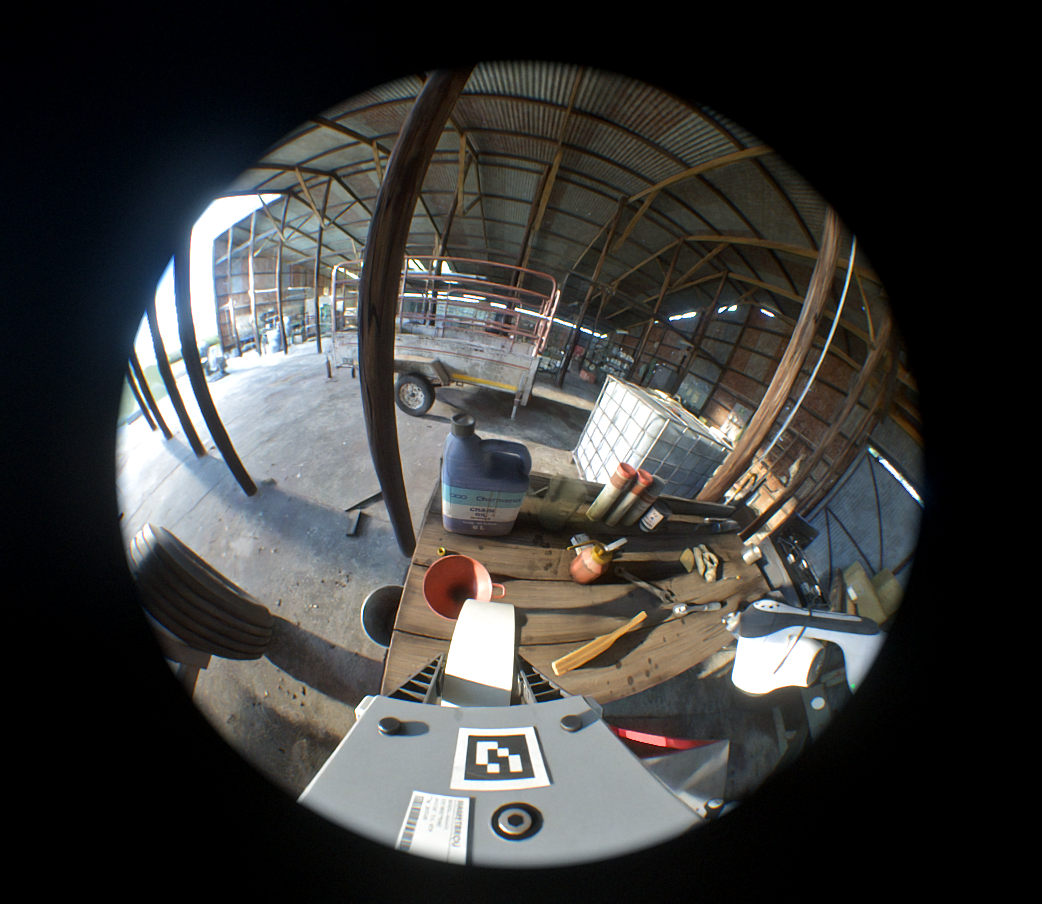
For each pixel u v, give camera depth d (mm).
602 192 2105
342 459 1599
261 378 2329
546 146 1050
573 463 2510
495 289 10064
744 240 1103
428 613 349
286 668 354
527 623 385
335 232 3147
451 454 370
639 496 634
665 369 6836
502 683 73
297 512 1051
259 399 1824
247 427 1355
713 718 432
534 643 351
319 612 684
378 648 694
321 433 1759
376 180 1571
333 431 1837
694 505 815
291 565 779
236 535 645
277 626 483
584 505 735
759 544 931
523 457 429
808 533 678
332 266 5544
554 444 2781
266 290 3391
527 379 2333
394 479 782
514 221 3887
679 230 2309
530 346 3360
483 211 3421
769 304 2340
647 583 511
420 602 362
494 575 462
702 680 708
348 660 574
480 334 3243
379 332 435
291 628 527
